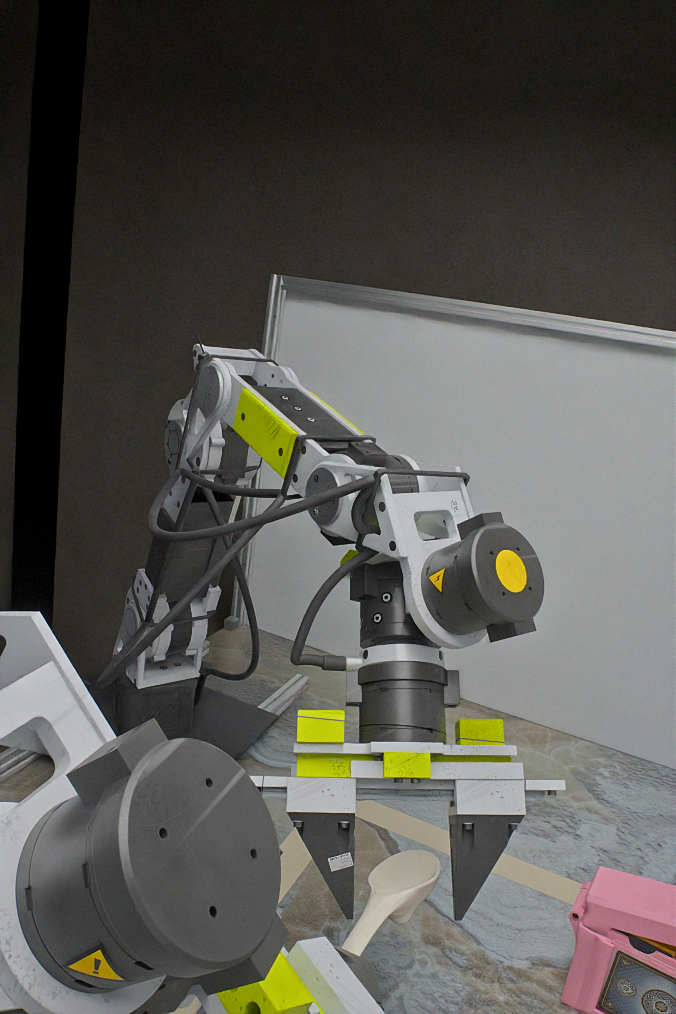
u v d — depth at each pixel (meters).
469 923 0.674
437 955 0.633
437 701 0.467
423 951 0.635
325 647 1.177
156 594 0.724
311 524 1.147
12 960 0.187
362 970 0.328
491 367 0.988
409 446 1.057
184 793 0.202
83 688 0.251
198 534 0.489
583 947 0.583
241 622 1.219
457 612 0.436
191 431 0.665
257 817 0.220
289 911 0.658
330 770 0.456
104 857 0.179
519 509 1.008
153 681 0.807
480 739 0.479
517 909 0.699
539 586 0.444
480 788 0.444
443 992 0.596
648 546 0.946
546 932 0.675
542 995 0.605
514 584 0.431
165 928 0.174
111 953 0.183
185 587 0.770
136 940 0.174
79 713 0.247
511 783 0.446
